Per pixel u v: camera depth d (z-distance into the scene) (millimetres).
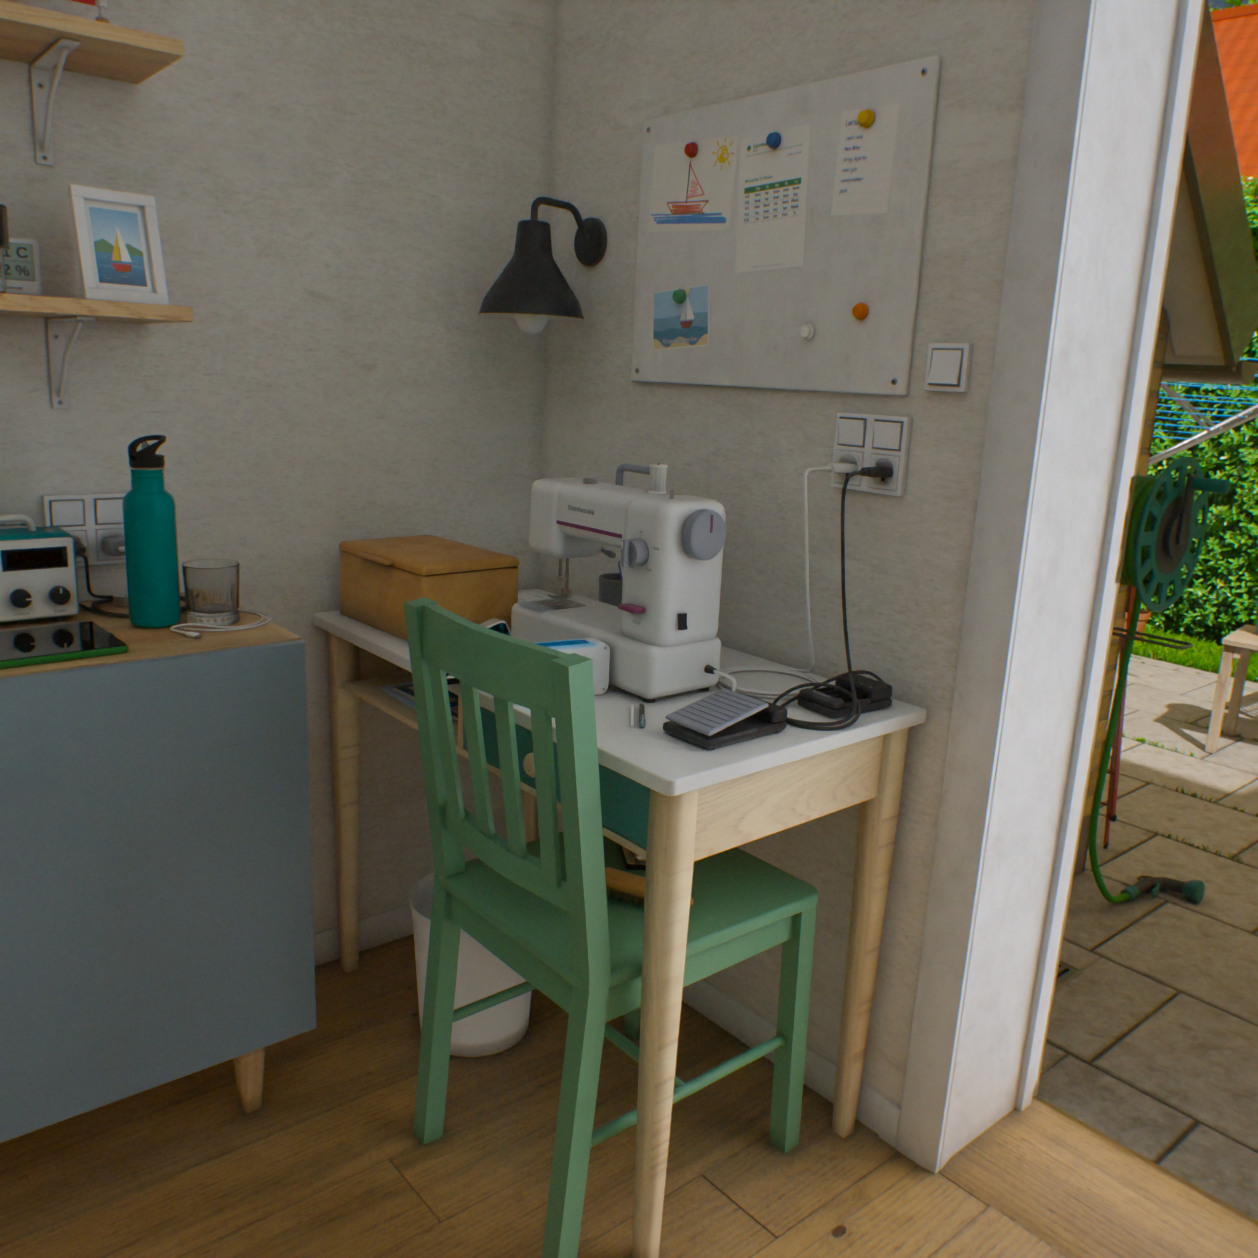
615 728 1406
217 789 1501
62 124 1558
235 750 1506
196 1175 1567
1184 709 4239
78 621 1585
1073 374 1408
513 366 2157
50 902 1382
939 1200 1593
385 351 1970
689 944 1425
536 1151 1656
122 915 1448
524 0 2001
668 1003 1346
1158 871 2756
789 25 1621
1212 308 2323
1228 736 3920
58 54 1443
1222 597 5305
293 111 1771
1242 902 2601
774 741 1385
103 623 1580
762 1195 1586
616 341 2020
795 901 1556
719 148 1745
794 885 1604
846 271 1580
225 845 1526
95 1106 1478
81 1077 1456
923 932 1624
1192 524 2261
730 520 1842
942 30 1425
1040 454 1395
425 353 2023
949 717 1545
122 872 1436
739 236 1734
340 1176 1582
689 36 1784
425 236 1973
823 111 1577
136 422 1714
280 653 1520
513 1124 1714
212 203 1719
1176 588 2276
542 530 1696
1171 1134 1758
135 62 1488
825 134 1579
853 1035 1673
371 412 1977
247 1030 1610
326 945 2145
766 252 1694
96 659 1393
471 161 2001
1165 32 1386
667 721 1397
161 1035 1521
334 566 1993
